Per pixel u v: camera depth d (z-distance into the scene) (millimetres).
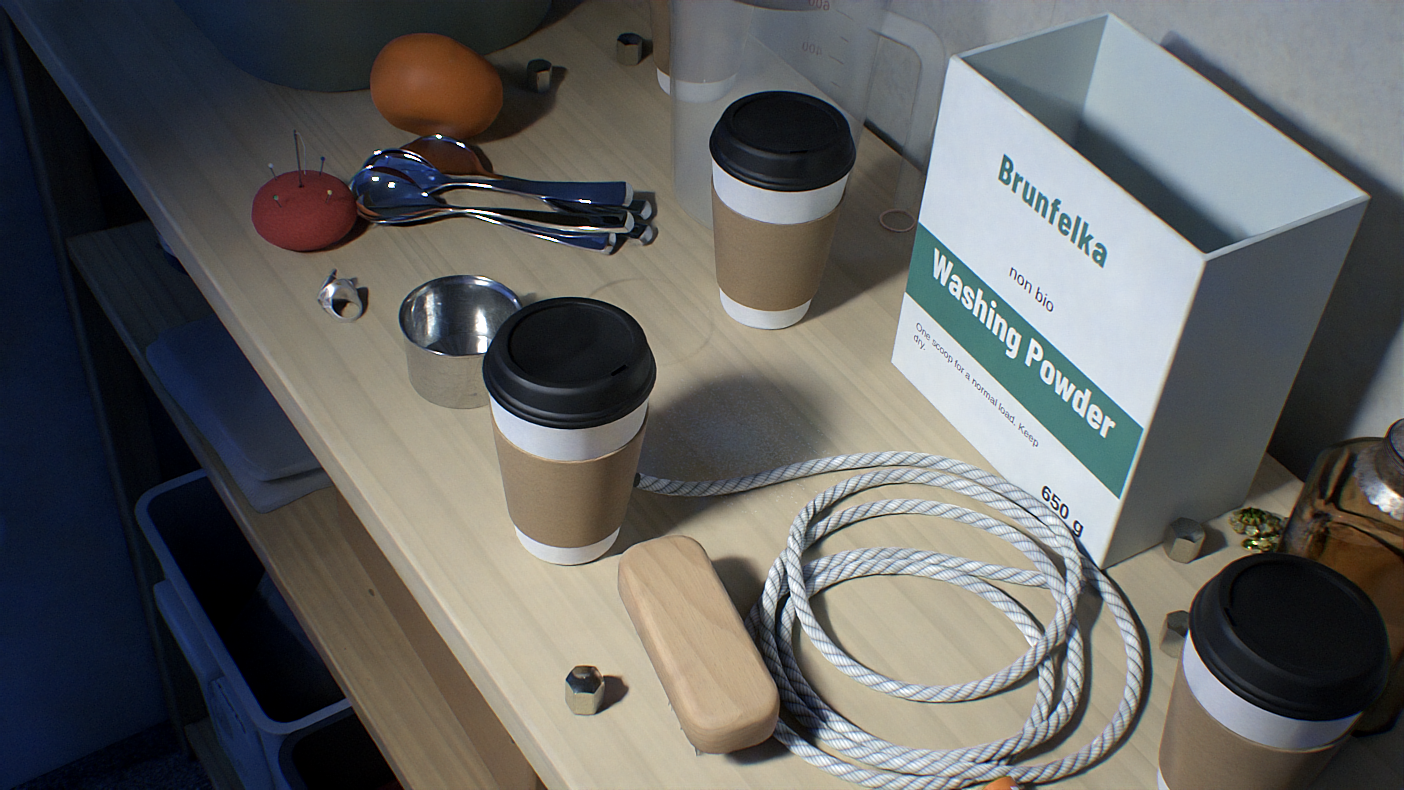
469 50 877
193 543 1459
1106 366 667
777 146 747
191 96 935
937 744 649
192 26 987
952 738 651
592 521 677
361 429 754
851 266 860
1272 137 666
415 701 946
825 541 722
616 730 645
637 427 656
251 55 932
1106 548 708
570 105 951
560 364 636
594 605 689
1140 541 721
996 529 723
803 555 715
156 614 1515
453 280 780
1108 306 655
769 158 740
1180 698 592
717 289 840
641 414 652
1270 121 743
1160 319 631
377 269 836
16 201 1252
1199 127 699
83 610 1546
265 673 1412
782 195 749
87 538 1495
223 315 829
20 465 1404
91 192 1213
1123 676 678
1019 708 663
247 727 1352
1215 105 687
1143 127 728
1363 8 683
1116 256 641
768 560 712
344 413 761
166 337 1144
